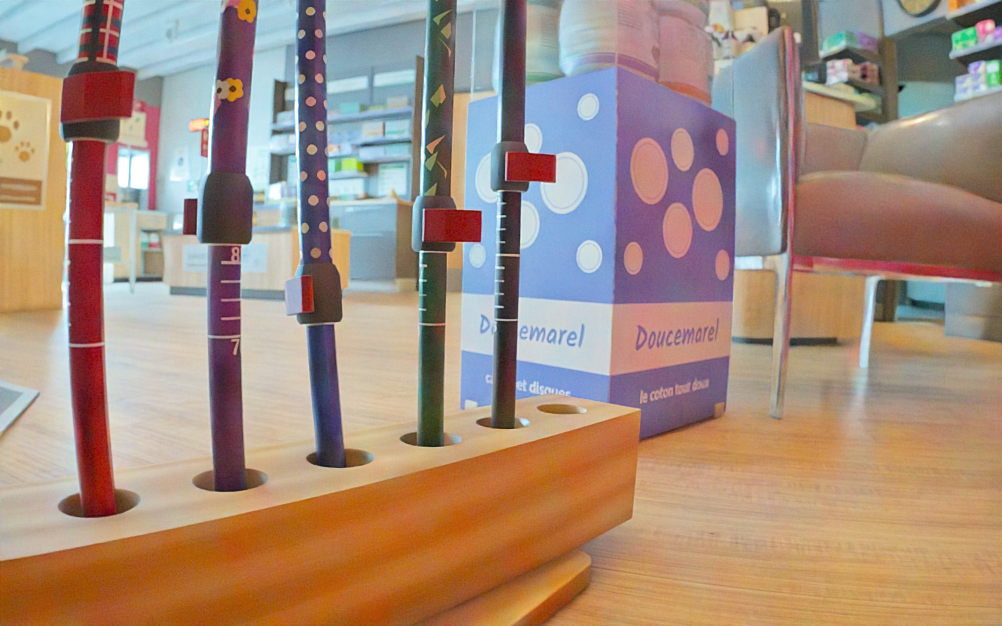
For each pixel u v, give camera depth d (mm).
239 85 315
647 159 879
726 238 1057
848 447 870
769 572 491
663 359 944
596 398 874
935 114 1282
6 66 2695
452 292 6391
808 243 1038
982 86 2598
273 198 4577
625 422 544
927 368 1698
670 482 738
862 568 481
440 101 421
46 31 5650
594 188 861
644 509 650
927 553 495
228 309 325
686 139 948
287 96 6932
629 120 844
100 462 278
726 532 582
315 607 327
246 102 321
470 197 1059
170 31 5536
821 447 876
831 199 1031
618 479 545
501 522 435
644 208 881
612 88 827
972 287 2672
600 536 581
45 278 3001
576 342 898
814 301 2258
